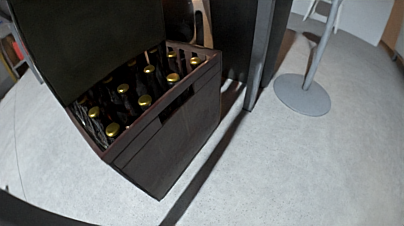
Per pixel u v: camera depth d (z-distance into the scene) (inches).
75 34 8.65
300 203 16.34
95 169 19.10
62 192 15.77
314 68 24.85
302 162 20.14
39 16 5.30
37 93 33.08
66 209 14.22
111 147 8.14
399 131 22.25
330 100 28.06
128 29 12.97
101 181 18.00
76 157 20.06
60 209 13.96
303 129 23.99
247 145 22.35
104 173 18.85
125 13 11.72
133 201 16.70
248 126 24.60
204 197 17.55
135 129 9.45
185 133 15.84
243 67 28.82
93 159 20.16
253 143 22.55
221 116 25.99
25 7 3.97
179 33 23.17
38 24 5.53
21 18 4.10
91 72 11.59
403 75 43.99
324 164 19.61
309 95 28.04
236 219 15.71
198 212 16.31
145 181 12.53
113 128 9.79
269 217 15.61
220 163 20.57
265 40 16.94
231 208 16.61
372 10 54.15
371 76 37.72
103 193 16.89
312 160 20.22
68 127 24.14
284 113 26.36
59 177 17.26
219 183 18.74
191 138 17.58
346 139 22.20
